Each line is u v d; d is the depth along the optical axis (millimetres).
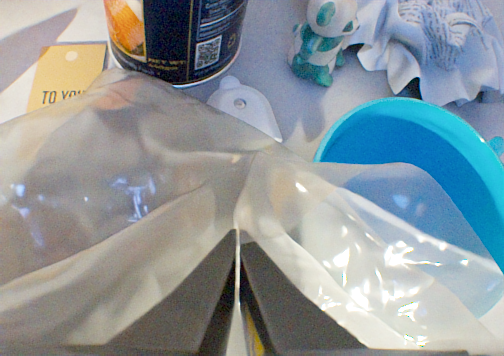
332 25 219
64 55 249
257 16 285
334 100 266
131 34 213
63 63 246
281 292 89
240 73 263
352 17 221
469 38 259
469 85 264
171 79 243
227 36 231
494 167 189
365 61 276
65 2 268
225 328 101
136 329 74
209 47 227
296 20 289
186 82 249
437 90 275
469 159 201
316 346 71
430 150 216
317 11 218
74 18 263
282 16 289
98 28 262
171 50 219
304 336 74
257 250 110
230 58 258
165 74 239
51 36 255
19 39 250
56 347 52
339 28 221
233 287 110
